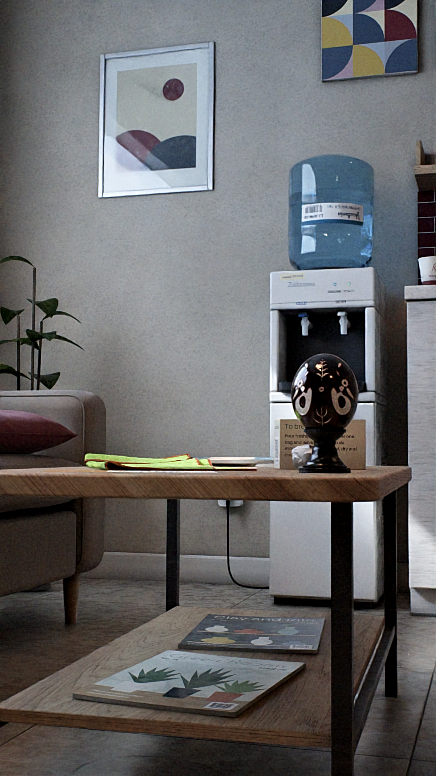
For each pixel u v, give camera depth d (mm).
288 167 3268
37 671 1925
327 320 2907
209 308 3311
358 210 2856
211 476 1021
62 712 1095
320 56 3263
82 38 3517
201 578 3239
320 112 3250
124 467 1262
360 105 3213
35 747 1434
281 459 1397
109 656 1393
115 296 3410
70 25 3535
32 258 3511
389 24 3183
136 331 3379
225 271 3304
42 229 3508
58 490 1060
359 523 2717
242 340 3270
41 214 3514
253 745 1452
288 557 2767
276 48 3309
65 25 3540
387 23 3185
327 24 3241
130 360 3378
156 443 3330
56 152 3514
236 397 3262
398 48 3169
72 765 1354
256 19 3336
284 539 2773
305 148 3256
